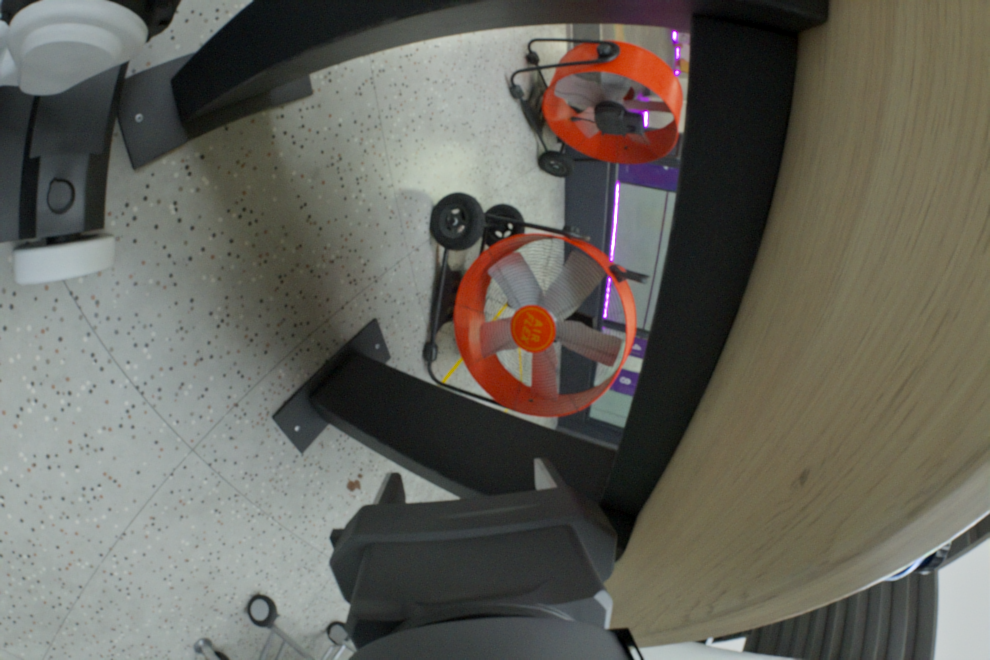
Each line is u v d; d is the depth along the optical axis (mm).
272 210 721
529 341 1277
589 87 1465
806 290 149
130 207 411
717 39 187
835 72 106
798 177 178
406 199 1131
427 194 1217
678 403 432
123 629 364
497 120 1455
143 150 389
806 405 121
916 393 52
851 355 92
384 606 88
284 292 820
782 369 163
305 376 945
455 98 1169
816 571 71
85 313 368
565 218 2558
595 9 219
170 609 526
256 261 722
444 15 222
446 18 238
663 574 254
